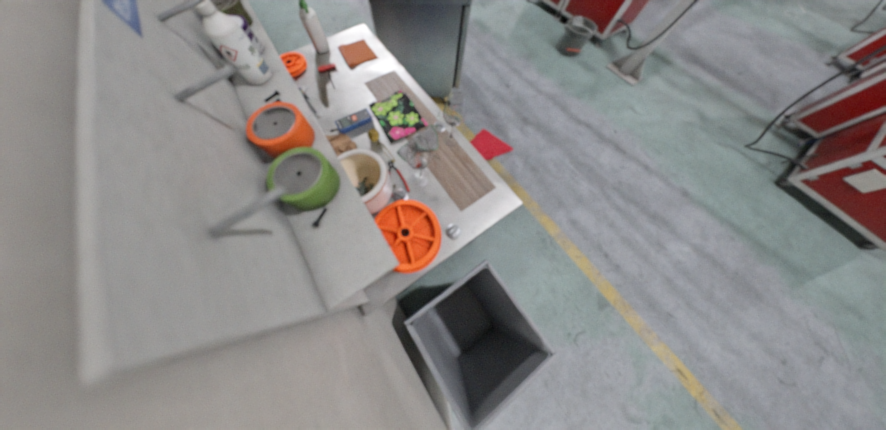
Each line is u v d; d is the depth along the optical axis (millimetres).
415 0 1323
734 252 1589
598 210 1710
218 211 282
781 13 2896
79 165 174
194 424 181
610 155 1919
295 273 372
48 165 186
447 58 1665
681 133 2029
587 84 2270
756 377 1284
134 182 198
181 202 235
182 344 162
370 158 745
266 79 626
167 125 281
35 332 133
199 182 279
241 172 395
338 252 441
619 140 1986
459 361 1242
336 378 398
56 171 189
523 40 2548
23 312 133
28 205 161
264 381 265
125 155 204
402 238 722
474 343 1327
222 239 261
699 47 2554
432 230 765
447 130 957
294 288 344
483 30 2614
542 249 1584
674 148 1959
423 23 1442
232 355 247
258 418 233
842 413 1211
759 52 2541
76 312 155
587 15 2429
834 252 1594
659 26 1921
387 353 714
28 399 118
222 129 418
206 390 204
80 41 238
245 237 303
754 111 2157
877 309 1436
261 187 435
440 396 1024
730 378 1282
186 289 188
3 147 164
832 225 1680
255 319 240
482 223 791
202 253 224
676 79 2324
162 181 227
